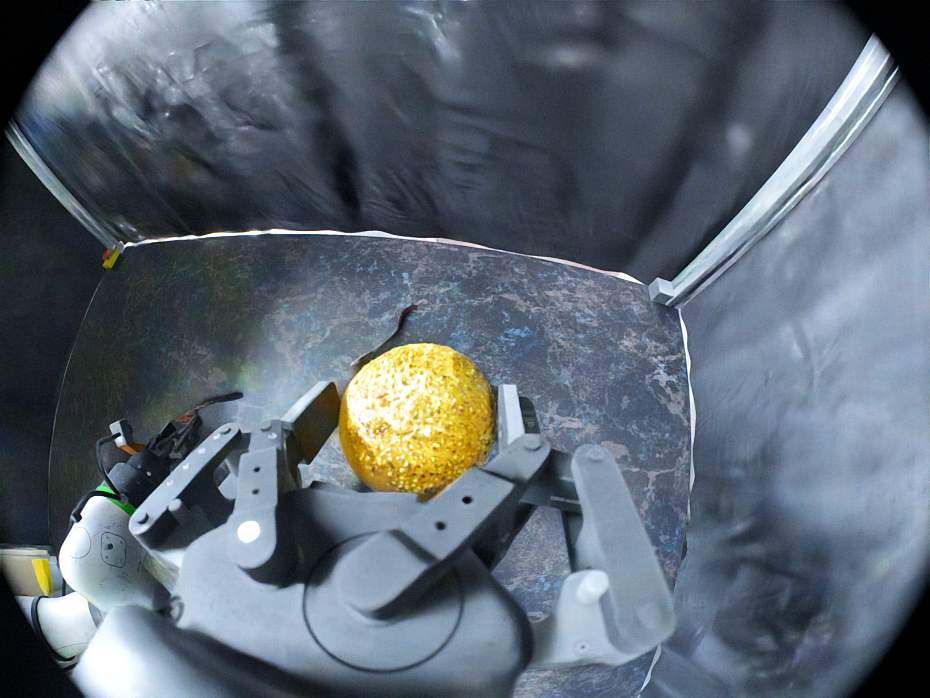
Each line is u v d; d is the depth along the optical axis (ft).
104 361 1.270
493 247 1.734
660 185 1.050
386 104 0.913
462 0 0.483
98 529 0.317
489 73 0.756
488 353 1.501
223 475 1.158
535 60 0.674
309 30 0.542
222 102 0.739
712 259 1.213
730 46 0.334
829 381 0.545
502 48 0.648
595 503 0.195
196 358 1.380
